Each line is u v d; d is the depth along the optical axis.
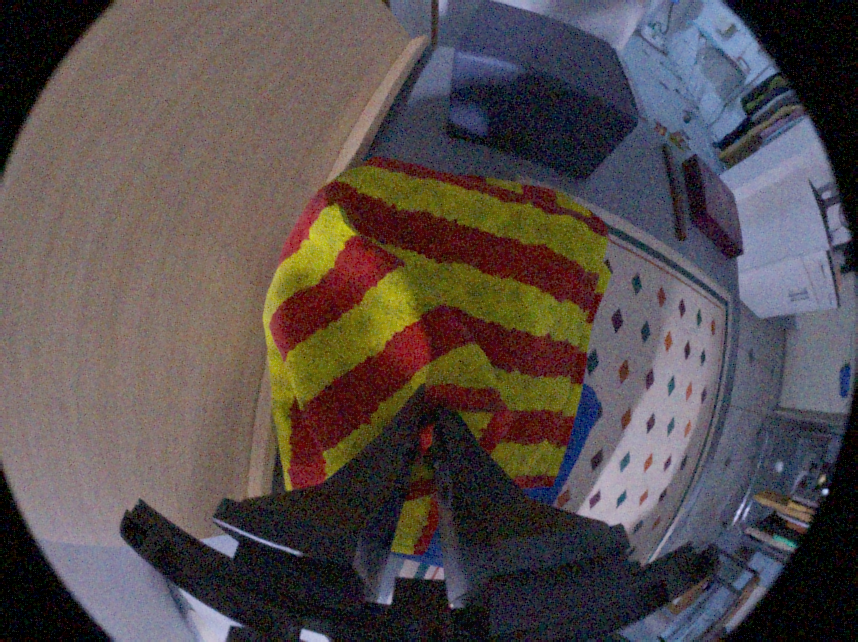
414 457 0.079
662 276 0.153
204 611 0.126
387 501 0.051
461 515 0.052
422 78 0.171
